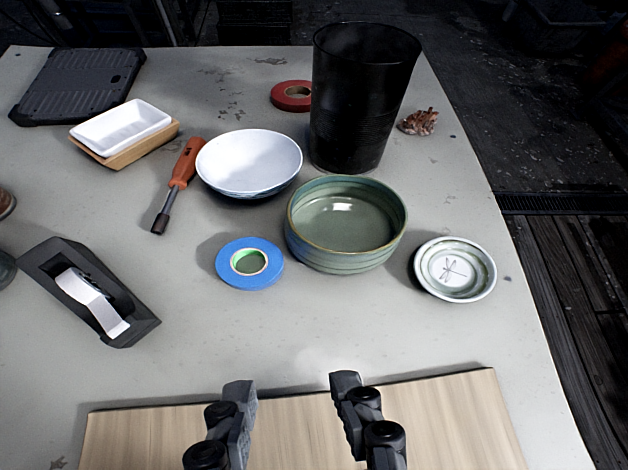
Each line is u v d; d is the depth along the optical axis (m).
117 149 0.401
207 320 0.342
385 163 0.465
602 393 1.091
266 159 0.432
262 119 0.499
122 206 0.407
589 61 2.274
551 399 0.316
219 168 0.414
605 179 1.639
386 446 0.093
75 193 0.414
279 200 0.423
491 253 0.402
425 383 0.310
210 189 0.427
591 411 1.059
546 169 1.642
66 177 0.427
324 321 0.349
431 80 0.584
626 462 0.992
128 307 0.305
